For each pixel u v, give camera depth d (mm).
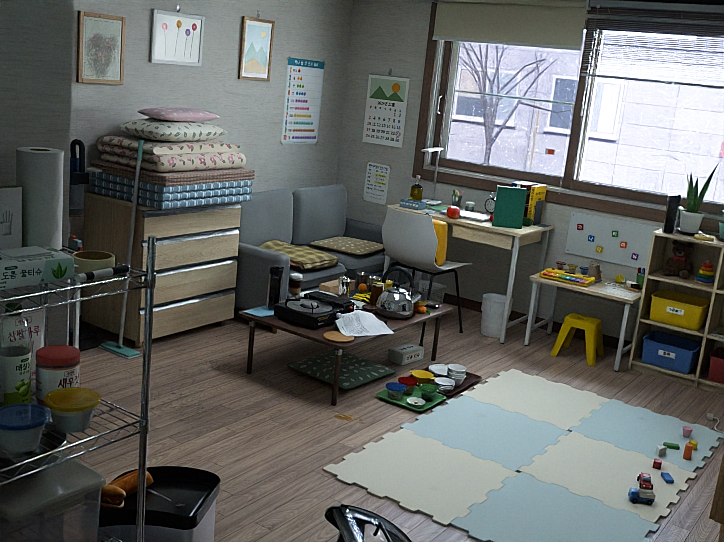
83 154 4352
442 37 5865
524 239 5375
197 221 4722
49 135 1991
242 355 4672
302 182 6265
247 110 5610
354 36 6333
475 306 6056
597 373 4979
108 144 4562
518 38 5557
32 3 1882
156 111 4533
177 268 4692
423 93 6043
